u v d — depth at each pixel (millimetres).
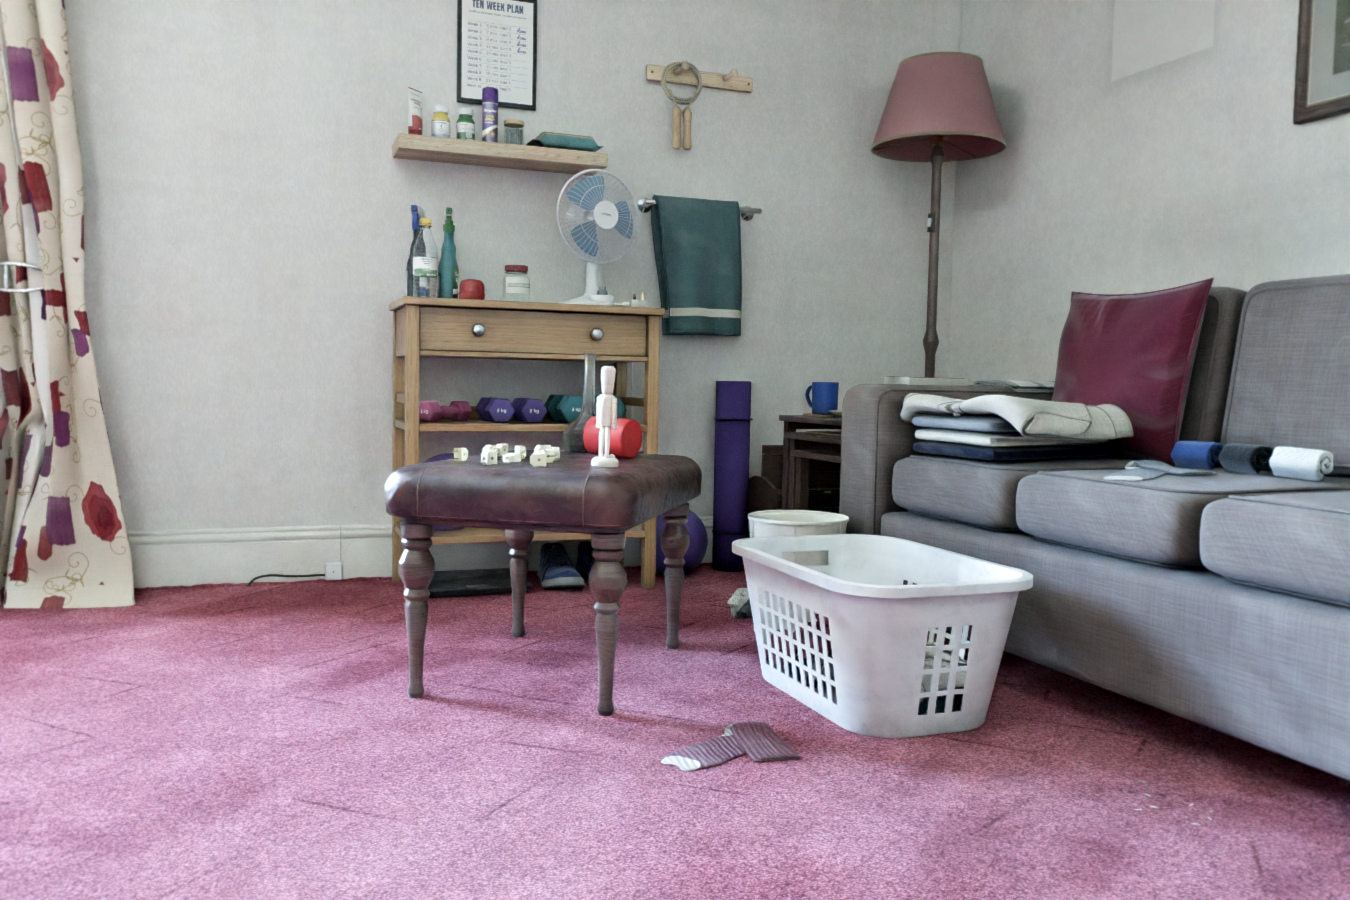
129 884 1257
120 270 2905
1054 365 3326
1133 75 3020
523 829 1433
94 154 2866
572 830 1433
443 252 3074
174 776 1596
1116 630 1853
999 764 1718
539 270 3305
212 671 2161
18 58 2662
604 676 1919
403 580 1988
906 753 1760
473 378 3256
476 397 3262
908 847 1401
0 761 1642
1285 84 2569
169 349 2959
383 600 2879
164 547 2968
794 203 3592
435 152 3039
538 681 2137
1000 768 1700
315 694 2019
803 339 3635
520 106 3241
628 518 1873
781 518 2703
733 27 3476
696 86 3445
